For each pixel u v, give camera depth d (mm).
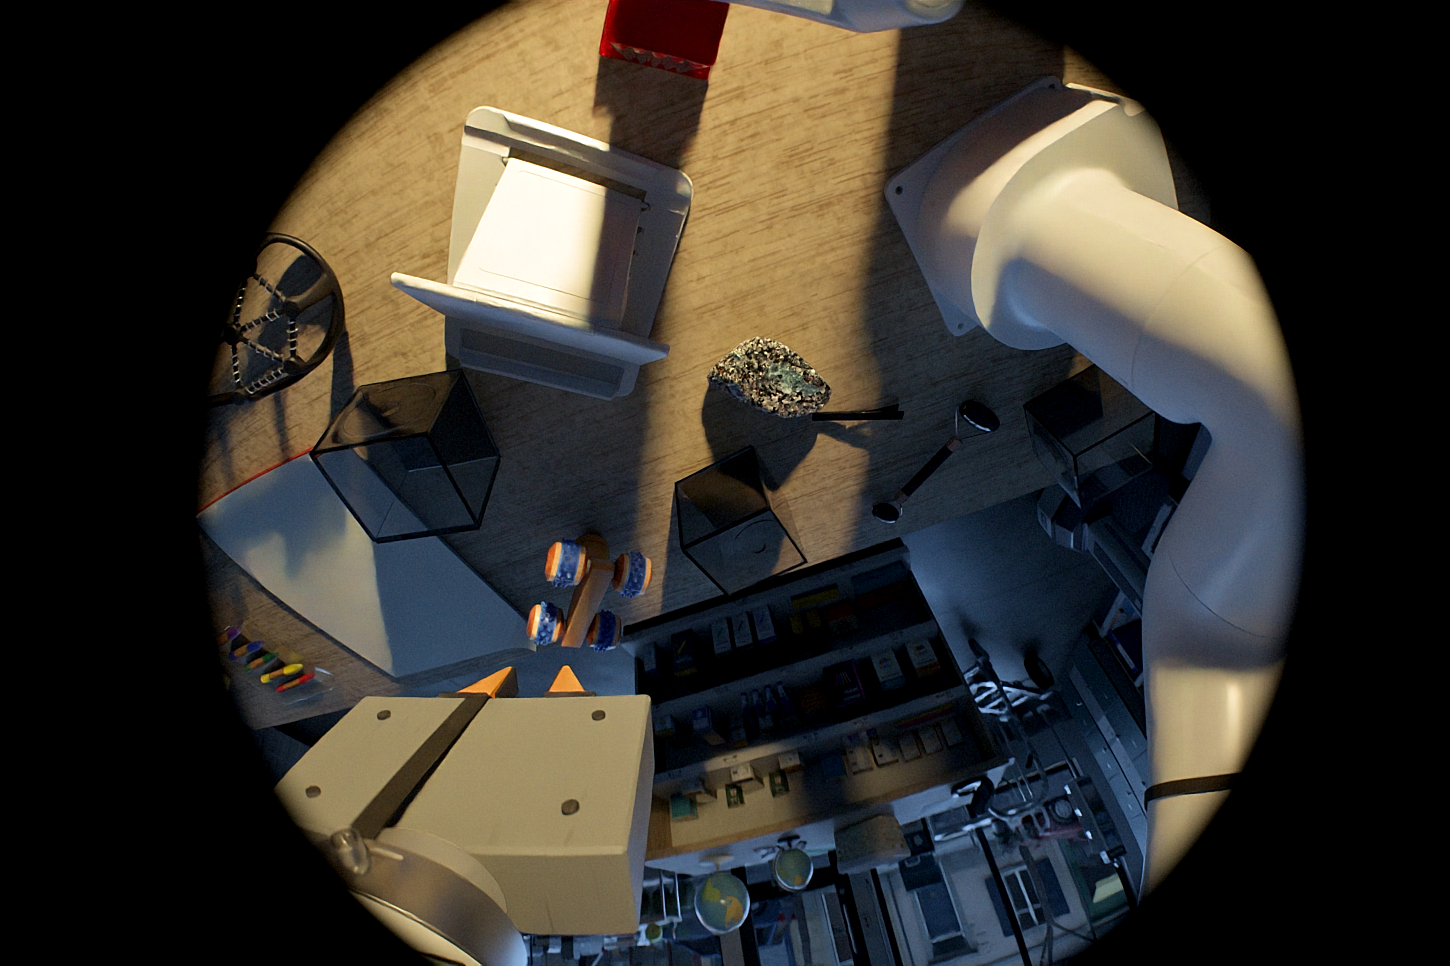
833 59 228
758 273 304
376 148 213
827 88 238
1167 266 162
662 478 408
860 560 2010
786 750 1718
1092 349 209
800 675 1890
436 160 227
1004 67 236
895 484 463
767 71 228
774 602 2058
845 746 1809
